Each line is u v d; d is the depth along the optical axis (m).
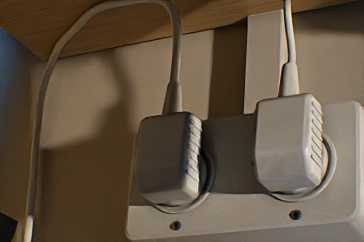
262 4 0.567
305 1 0.560
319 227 0.470
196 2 0.571
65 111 0.638
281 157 0.462
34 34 0.624
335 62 0.551
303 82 0.556
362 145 0.477
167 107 0.516
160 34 0.611
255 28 0.574
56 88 0.652
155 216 0.517
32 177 0.614
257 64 0.562
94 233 0.584
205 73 0.594
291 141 0.461
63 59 0.660
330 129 0.487
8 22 0.611
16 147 0.647
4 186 0.637
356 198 0.463
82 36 0.622
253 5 0.569
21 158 0.640
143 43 0.630
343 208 0.464
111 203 0.587
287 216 0.478
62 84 0.650
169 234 0.508
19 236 0.612
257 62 0.563
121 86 0.624
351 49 0.550
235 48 0.591
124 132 0.606
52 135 0.635
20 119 0.656
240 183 0.499
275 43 0.562
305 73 0.558
